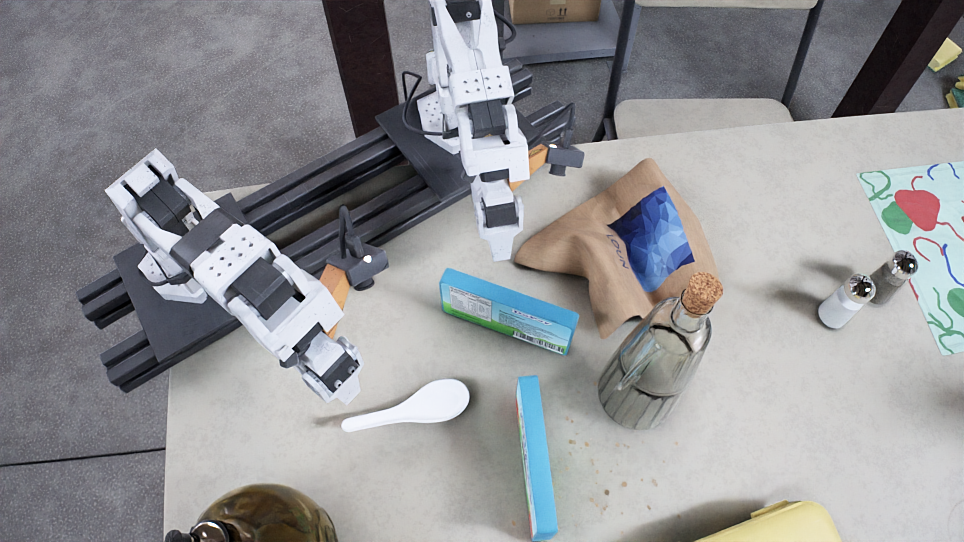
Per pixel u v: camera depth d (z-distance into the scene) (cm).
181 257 46.1
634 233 80.1
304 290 46.2
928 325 75.3
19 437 140.4
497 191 61.2
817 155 87.8
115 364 68.8
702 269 72.8
